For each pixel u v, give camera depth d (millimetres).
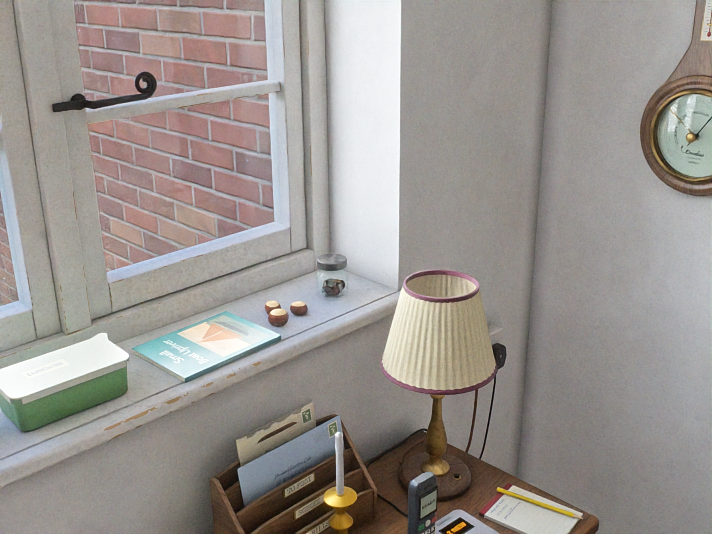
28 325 1241
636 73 1584
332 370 1469
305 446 1349
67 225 1229
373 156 1498
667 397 1727
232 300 1503
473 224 1669
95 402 1155
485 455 1952
